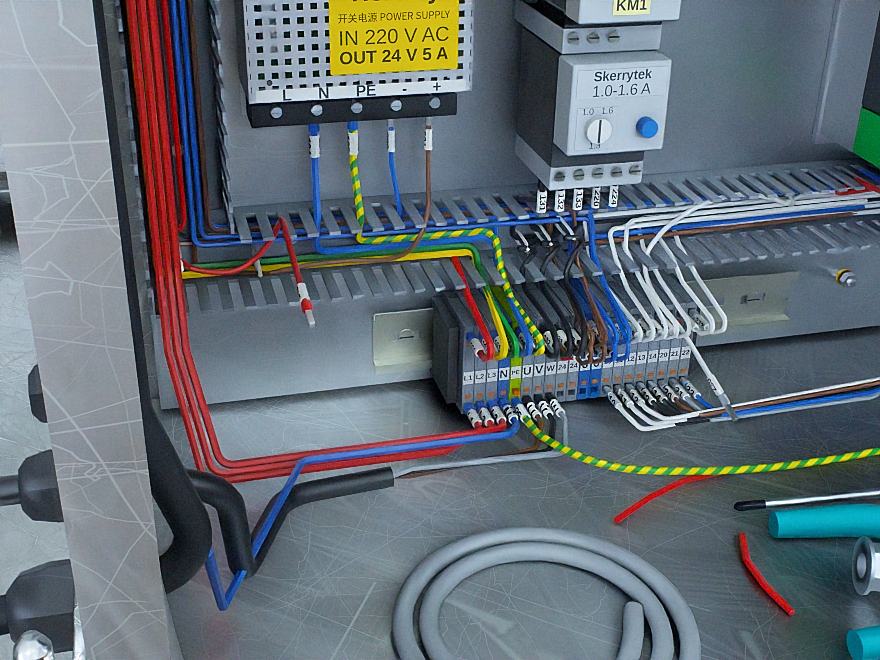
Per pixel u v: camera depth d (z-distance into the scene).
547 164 0.515
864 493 0.520
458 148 0.565
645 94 0.486
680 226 0.603
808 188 0.585
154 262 0.519
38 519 0.368
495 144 0.569
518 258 0.585
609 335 0.552
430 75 0.505
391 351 0.607
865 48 0.564
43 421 0.419
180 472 0.312
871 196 0.629
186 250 0.551
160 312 0.520
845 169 0.612
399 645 0.440
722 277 0.641
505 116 0.564
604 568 0.482
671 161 0.599
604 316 0.554
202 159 0.526
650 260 0.584
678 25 0.565
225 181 0.512
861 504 0.513
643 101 0.488
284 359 0.594
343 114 0.519
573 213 0.579
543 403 0.582
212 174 0.537
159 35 0.499
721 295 0.645
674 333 0.554
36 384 0.416
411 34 0.494
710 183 0.590
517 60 0.552
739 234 0.616
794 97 0.600
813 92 0.602
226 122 0.489
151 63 0.480
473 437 0.547
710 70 0.581
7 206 0.845
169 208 0.509
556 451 0.553
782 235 0.638
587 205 0.596
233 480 0.529
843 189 0.586
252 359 0.590
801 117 0.607
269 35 0.479
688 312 0.594
